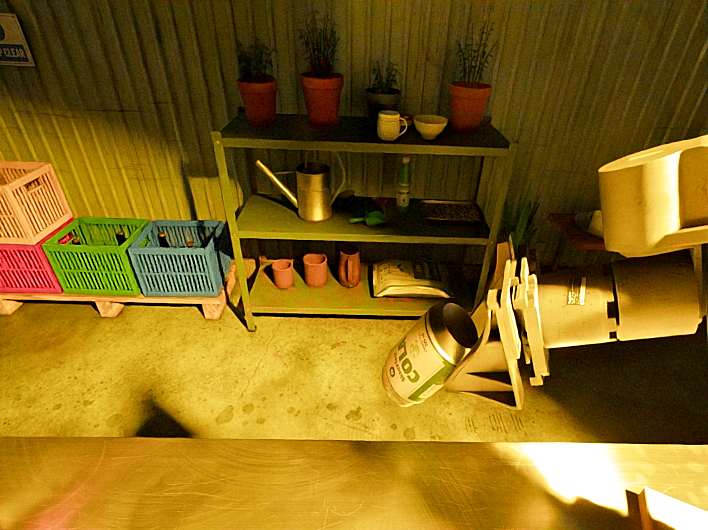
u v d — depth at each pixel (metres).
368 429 1.547
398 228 1.730
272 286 2.019
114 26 1.631
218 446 0.452
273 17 1.628
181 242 2.209
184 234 2.087
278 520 0.391
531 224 1.838
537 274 0.324
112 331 1.931
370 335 1.978
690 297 0.256
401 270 1.984
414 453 0.455
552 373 1.820
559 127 1.886
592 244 1.800
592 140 1.922
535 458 0.455
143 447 0.448
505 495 0.420
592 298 0.287
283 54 1.704
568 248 2.258
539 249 2.260
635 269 0.277
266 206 1.859
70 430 1.494
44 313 2.017
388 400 1.662
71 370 1.726
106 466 0.428
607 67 1.735
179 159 1.951
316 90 1.518
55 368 1.732
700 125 1.888
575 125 1.882
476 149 1.477
